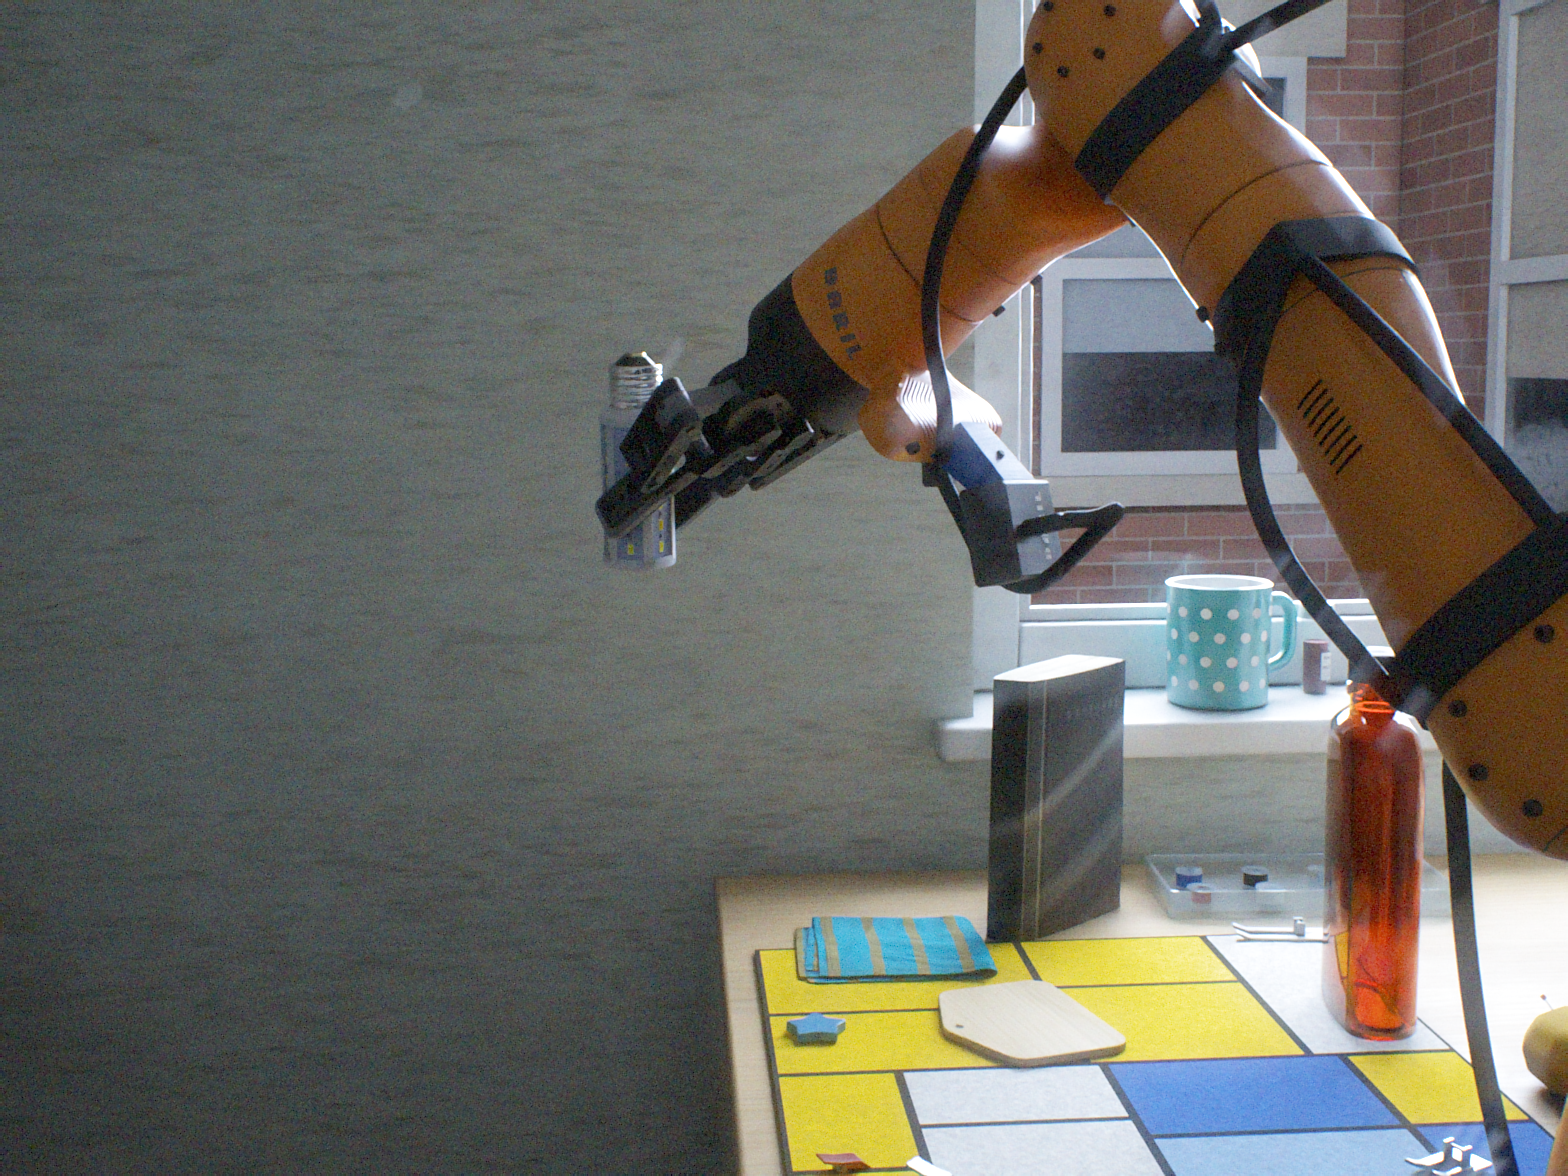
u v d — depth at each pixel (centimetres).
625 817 135.6
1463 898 58.6
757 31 129.6
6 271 127.7
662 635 134.2
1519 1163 84.6
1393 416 59.4
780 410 82.6
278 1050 135.7
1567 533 53.7
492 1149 137.8
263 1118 136.2
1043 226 74.2
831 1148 86.8
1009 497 74.9
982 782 137.3
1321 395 61.5
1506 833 56.1
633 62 129.2
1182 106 66.5
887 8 130.1
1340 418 60.8
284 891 134.3
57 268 127.9
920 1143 87.3
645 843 135.9
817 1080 95.0
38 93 126.5
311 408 130.4
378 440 131.0
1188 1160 85.2
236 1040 135.3
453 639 133.1
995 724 117.0
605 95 129.3
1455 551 56.8
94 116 126.9
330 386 130.3
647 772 135.3
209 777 132.9
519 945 136.1
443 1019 136.3
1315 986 108.4
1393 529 58.7
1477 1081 57.6
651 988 137.3
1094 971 111.3
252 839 133.7
